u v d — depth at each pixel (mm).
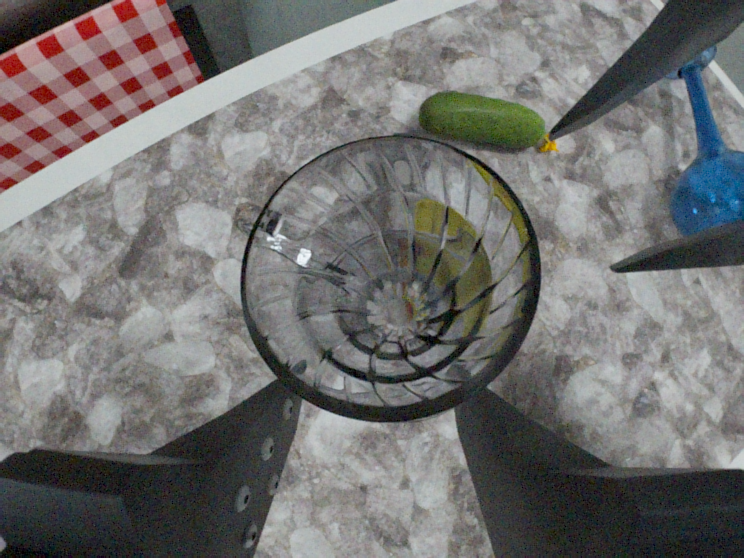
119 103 468
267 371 316
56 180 345
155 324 318
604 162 385
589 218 368
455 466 306
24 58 346
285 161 361
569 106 400
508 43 416
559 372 329
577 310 344
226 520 69
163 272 329
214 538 64
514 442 73
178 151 358
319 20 667
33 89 378
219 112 371
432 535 291
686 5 79
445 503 298
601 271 355
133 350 312
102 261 328
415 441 309
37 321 311
